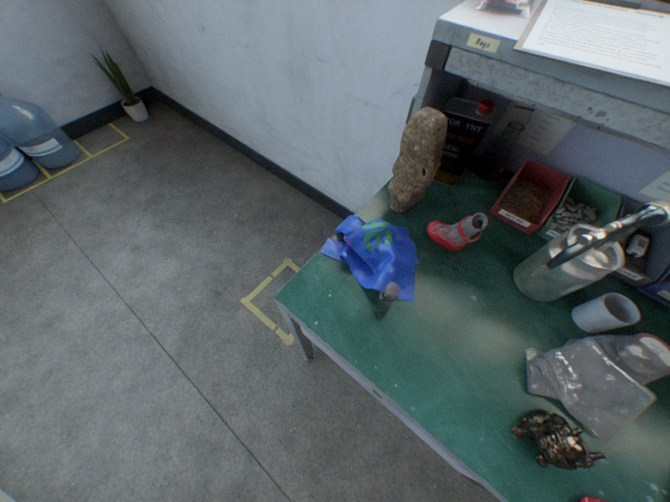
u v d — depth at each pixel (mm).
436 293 562
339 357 518
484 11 458
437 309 544
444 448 438
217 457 1031
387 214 674
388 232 554
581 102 398
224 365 1204
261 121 1522
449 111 585
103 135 2072
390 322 529
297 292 562
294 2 900
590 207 663
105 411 1109
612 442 428
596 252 435
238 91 1470
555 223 634
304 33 955
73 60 1814
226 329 1289
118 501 963
